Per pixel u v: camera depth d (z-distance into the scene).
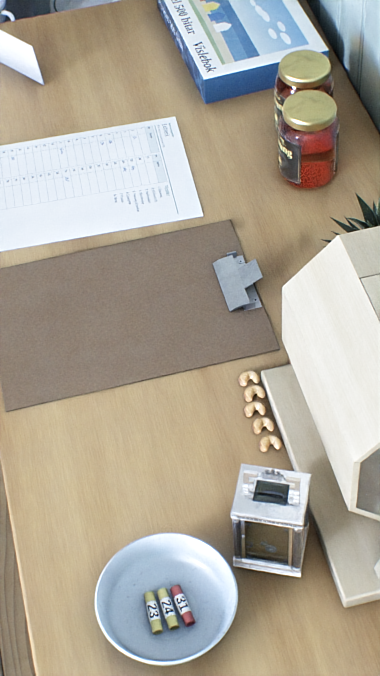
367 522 1.179
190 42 1.682
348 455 1.030
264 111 1.641
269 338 1.365
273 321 1.385
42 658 1.123
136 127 1.634
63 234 1.502
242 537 1.126
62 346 1.376
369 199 1.512
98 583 1.126
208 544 1.148
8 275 1.457
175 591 1.142
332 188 1.530
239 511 1.095
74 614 1.151
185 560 1.165
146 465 1.262
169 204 1.527
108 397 1.326
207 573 1.154
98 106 1.671
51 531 1.215
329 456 1.110
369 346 1.044
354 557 1.154
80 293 1.430
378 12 1.501
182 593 1.142
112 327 1.390
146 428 1.294
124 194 1.545
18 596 1.992
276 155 1.579
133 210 1.524
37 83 1.714
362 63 1.613
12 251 1.489
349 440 1.028
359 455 1.014
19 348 1.378
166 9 1.755
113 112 1.660
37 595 1.167
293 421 1.266
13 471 1.267
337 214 1.497
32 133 1.640
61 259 1.470
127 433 1.291
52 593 1.168
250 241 1.475
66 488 1.249
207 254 1.460
